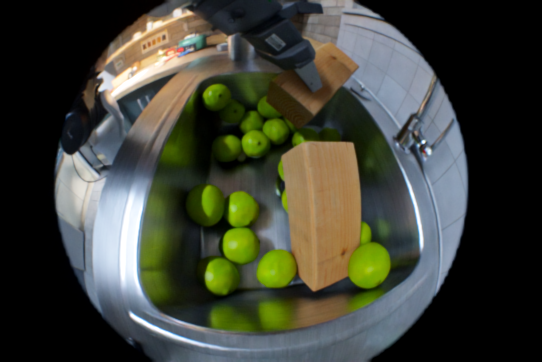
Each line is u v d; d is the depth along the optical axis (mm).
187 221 237
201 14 66
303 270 202
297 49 117
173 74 515
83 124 110
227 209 253
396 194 185
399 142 190
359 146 292
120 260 96
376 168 240
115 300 66
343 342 65
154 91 570
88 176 963
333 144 177
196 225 271
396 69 162
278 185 343
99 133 277
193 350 59
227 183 344
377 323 68
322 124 434
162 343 55
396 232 174
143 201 135
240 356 62
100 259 89
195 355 57
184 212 230
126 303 69
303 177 181
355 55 300
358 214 184
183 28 529
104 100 189
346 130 337
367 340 56
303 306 137
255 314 125
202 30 607
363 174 284
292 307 140
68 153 90
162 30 456
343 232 178
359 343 57
